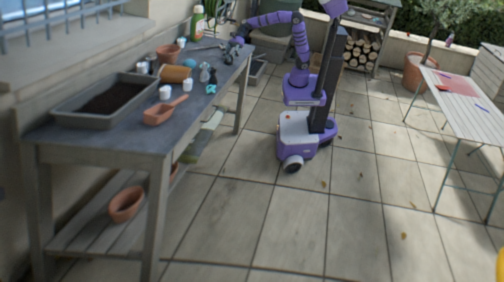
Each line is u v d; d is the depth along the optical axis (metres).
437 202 1.789
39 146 0.932
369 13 3.464
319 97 1.667
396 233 1.616
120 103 1.061
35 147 0.925
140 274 1.131
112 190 1.288
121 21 1.321
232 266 1.299
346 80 3.136
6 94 0.898
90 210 1.206
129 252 1.119
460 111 1.891
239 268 1.297
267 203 1.585
